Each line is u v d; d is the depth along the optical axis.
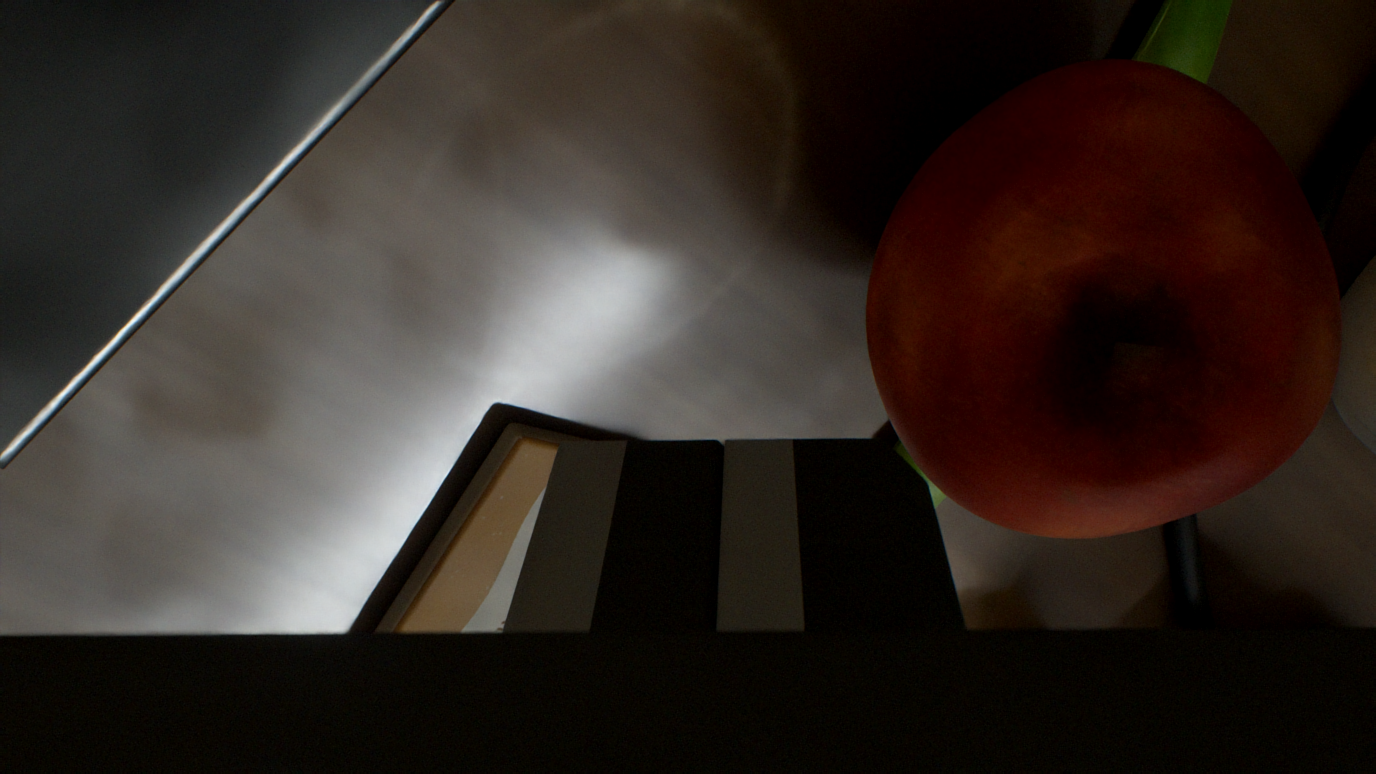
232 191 0.350
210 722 0.053
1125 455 0.395
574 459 0.115
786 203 0.420
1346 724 0.051
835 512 0.105
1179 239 0.382
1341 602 0.600
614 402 0.432
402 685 0.054
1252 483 0.407
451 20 0.362
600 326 0.418
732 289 0.427
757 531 0.103
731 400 0.446
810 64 0.402
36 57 0.321
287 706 0.054
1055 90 0.397
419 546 0.432
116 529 0.396
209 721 0.053
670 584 0.096
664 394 0.436
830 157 0.418
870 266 0.440
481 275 0.397
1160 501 0.401
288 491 0.408
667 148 0.399
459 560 0.431
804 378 0.451
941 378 0.397
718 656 0.055
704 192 0.409
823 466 0.113
